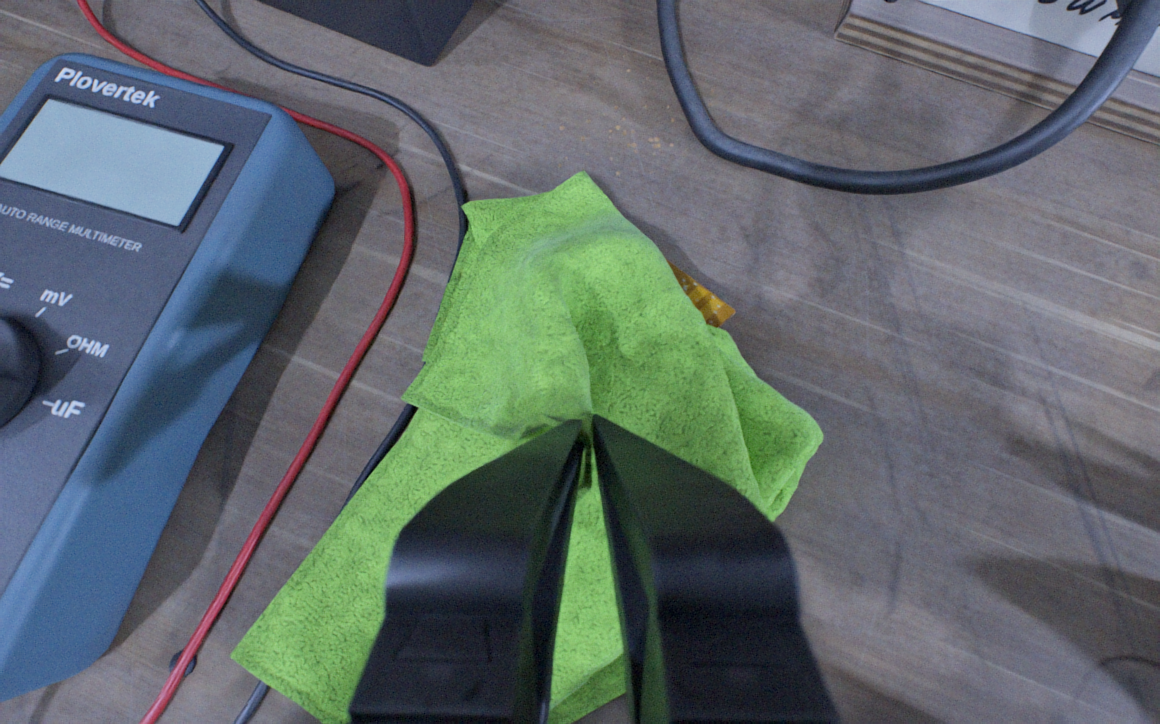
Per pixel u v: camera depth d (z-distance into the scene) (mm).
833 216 220
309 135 223
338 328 198
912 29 232
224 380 179
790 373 199
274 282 187
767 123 233
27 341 145
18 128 169
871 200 223
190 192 164
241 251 167
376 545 167
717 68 241
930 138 233
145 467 158
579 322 179
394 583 68
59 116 171
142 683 162
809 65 243
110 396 145
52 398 144
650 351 172
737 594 67
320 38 238
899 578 178
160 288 155
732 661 62
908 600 176
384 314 197
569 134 227
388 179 218
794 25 250
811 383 198
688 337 171
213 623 167
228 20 239
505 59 238
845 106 237
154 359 151
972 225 221
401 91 231
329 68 233
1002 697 169
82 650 151
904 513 185
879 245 216
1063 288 213
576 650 157
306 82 231
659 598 67
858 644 172
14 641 131
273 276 186
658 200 219
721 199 220
